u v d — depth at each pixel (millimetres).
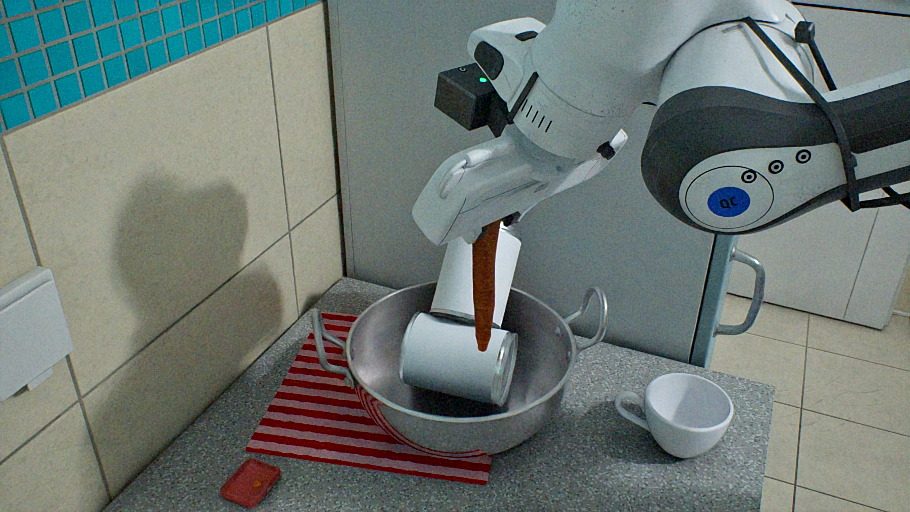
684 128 453
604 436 842
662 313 941
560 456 816
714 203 461
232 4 780
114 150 678
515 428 753
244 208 868
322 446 823
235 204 852
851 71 2182
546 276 981
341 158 1020
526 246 972
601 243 929
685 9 482
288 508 754
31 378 625
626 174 875
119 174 689
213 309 856
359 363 863
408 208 1016
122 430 763
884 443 2072
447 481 785
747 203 456
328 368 779
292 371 924
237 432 840
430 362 832
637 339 973
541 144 576
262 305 943
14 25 566
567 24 515
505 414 737
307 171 973
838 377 2298
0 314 586
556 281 979
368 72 944
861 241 2385
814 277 2500
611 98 539
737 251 920
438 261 1037
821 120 427
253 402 880
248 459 795
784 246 2495
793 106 436
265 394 891
